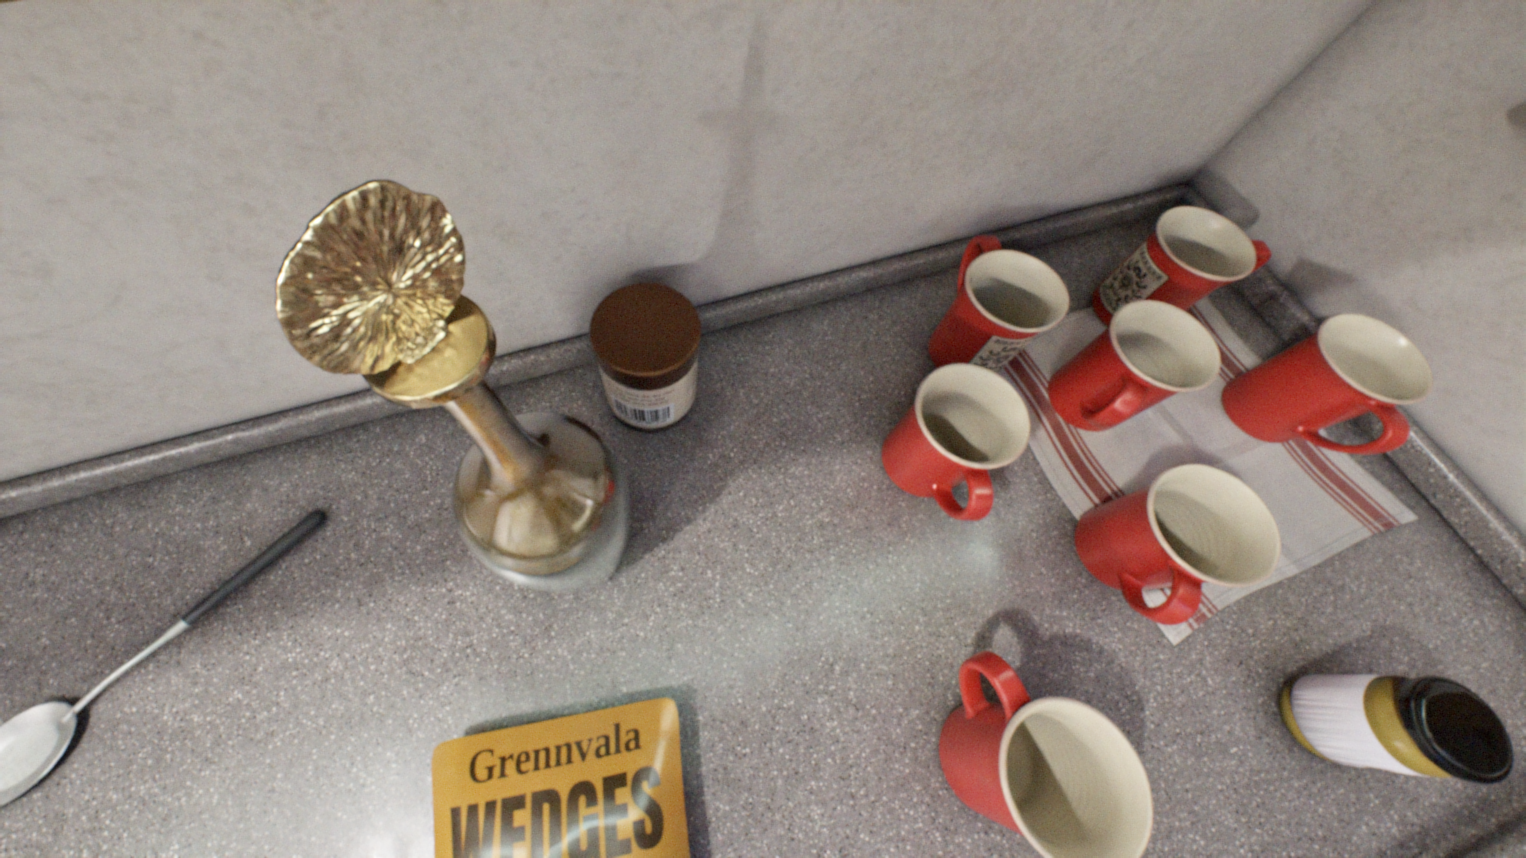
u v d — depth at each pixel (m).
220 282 0.357
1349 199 0.544
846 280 0.583
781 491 0.511
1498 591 0.504
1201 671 0.462
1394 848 0.415
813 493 0.512
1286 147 0.578
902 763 0.423
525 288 0.455
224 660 0.430
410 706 0.423
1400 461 0.548
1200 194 0.666
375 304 0.160
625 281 0.489
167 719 0.412
